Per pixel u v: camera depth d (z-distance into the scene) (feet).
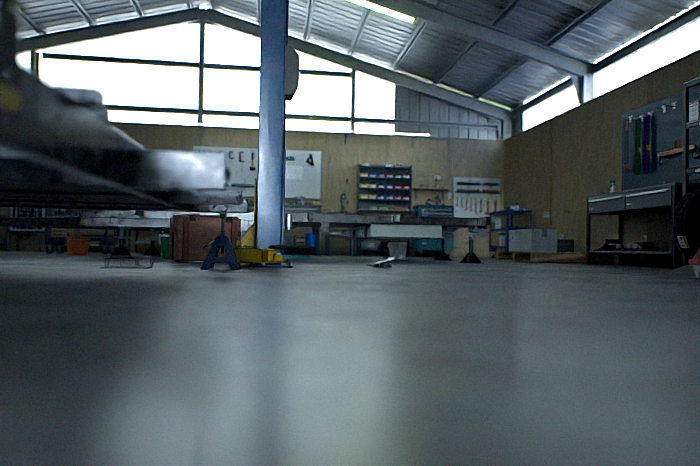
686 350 3.092
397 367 2.524
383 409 1.864
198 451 1.457
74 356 2.644
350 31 32.185
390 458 1.432
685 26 21.403
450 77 34.784
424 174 35.394
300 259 22.991
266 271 11.731
